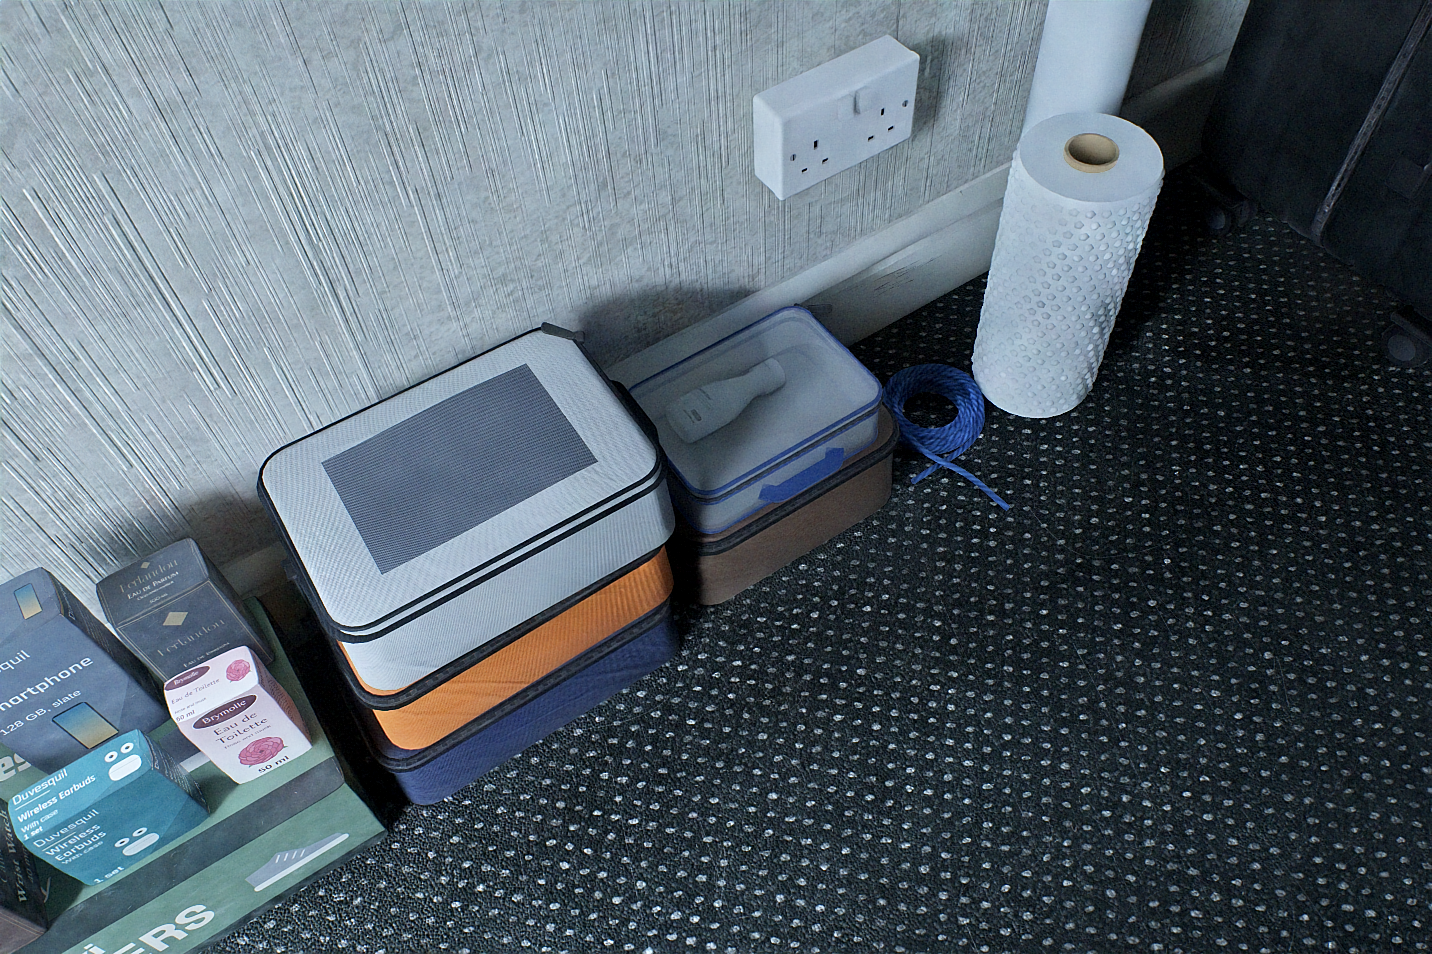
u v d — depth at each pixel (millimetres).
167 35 665
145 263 753
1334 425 1180
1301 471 1149
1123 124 1019
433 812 983
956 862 940
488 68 797
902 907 921
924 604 1080
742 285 1121
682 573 1060
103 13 639
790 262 1139
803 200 1086
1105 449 1175
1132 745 991
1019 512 1135
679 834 963
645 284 1040
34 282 720
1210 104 1362
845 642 1060
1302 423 1184
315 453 867
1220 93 1219
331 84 741
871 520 1137
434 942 921
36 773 894
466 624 837
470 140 829
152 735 907
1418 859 927
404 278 880
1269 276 1306
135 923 841
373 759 930
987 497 1147
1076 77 1016
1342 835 940
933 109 1104
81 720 852
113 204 714
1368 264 1158
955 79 1092
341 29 720
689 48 885
